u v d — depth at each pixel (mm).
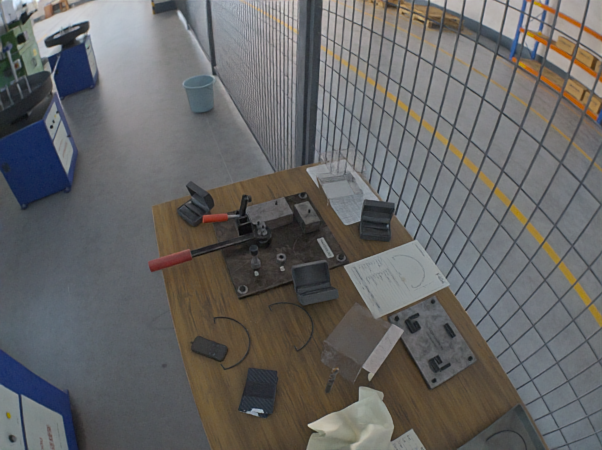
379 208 853
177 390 1316
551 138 2866
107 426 1160
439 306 709
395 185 2202
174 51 4012
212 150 2420
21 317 1456
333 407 578
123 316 1536
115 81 3444
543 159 2567
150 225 1935
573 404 1173
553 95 3814
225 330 680
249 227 820
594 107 3423
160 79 3358
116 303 1581
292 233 838
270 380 599
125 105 2979
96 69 3510
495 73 3974
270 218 823
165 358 1412
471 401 570
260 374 607
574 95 3702
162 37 4585
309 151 1469
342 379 616
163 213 892
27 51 3171
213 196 937
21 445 676
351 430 529
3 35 2610
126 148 2469
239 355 645
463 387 592
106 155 2417
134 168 2295
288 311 713
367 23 5068
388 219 856
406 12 5711
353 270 784
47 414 941
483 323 1540
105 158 2391
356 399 588
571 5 3333
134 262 1755
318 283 745
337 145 2477
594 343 1386
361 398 552
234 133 2567
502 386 583
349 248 826
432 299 715
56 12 10710
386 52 4000
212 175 2233
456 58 4173
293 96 2991
